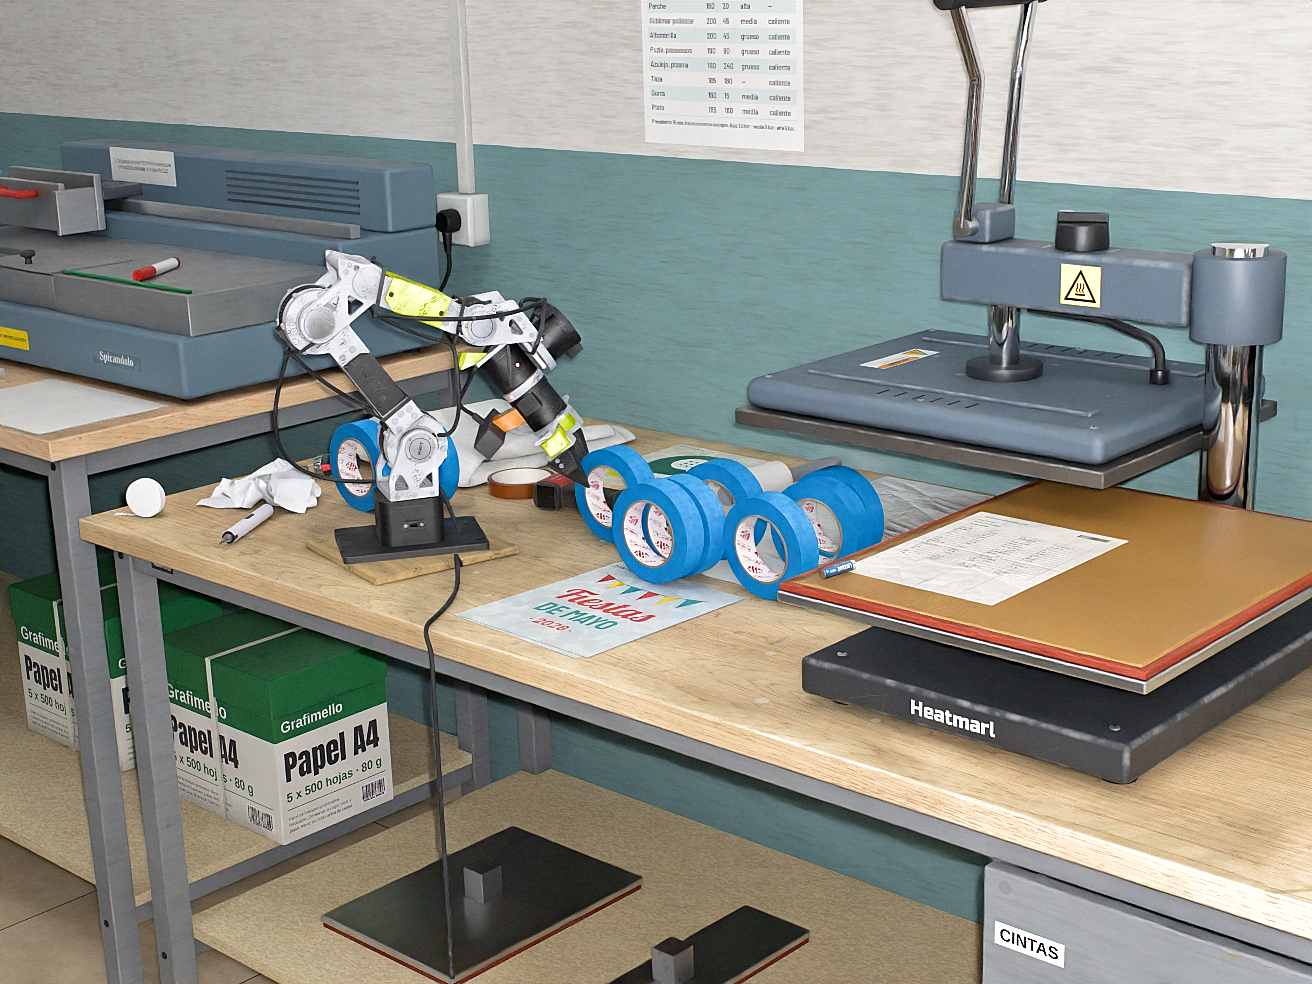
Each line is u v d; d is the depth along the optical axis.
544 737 3.310
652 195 2.941
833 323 2.761
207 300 2.832
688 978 2.605
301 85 3.449
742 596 2.259
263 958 2.737
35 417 2.797
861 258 2.703
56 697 3.476
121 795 2.878
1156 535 2.018
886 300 2.690
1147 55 2.348
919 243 2.632
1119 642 1.721
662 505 2.268
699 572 2.315
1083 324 2.488
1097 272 2.168
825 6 2.651
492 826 3.124
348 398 2.426
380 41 3.282
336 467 2.667
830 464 2.689
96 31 3.844
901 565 1.947
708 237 2.884
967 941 2.723
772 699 1.952
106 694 2.831
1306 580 1.868
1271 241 2.294
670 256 2.943
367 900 2.851
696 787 3.158
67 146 3.637
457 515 2.615
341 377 3.018
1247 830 1.639
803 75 2.701
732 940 2.705
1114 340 2.463
